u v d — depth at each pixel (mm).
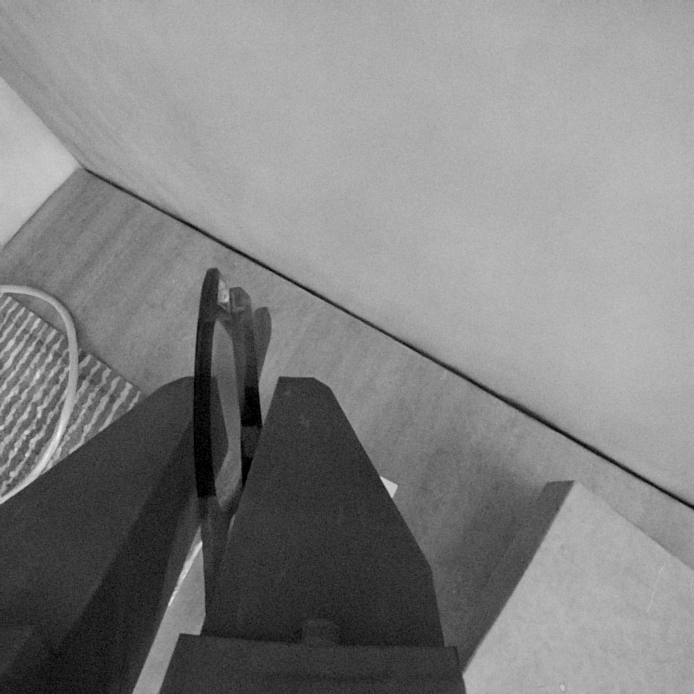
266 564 57
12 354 214
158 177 209
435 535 167
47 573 54
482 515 168
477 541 164
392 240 134
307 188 137
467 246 114
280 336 209
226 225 213
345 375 198
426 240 123
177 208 236
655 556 113
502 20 57
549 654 107
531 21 55
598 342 112
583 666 105
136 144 187
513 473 173
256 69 99
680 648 105
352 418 190
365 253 153
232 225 208
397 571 56
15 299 235
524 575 116
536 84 63
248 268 226
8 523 63
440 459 179
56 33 137
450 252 121
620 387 123
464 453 179
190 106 131
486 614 118
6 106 223
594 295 97
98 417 195
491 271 116
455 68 69
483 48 63
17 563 56
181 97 129
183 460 86
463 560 162
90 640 51
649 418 127
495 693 104
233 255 230
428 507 172
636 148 61
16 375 208
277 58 91
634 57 52
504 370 166
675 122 55
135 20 106
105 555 57
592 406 145
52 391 203
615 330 103
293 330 209
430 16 63
